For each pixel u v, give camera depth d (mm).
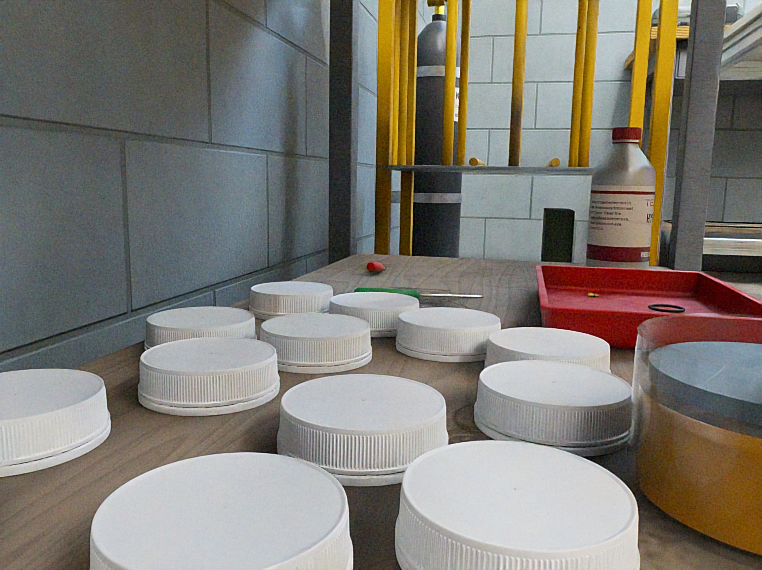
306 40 1254
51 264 604
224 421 371
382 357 513
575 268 835
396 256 1217
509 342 463
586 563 201
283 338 469
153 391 386
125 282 719
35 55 571
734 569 236
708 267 2785
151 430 356
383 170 1450
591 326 552
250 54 1008
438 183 1958
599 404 334
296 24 1197
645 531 261
